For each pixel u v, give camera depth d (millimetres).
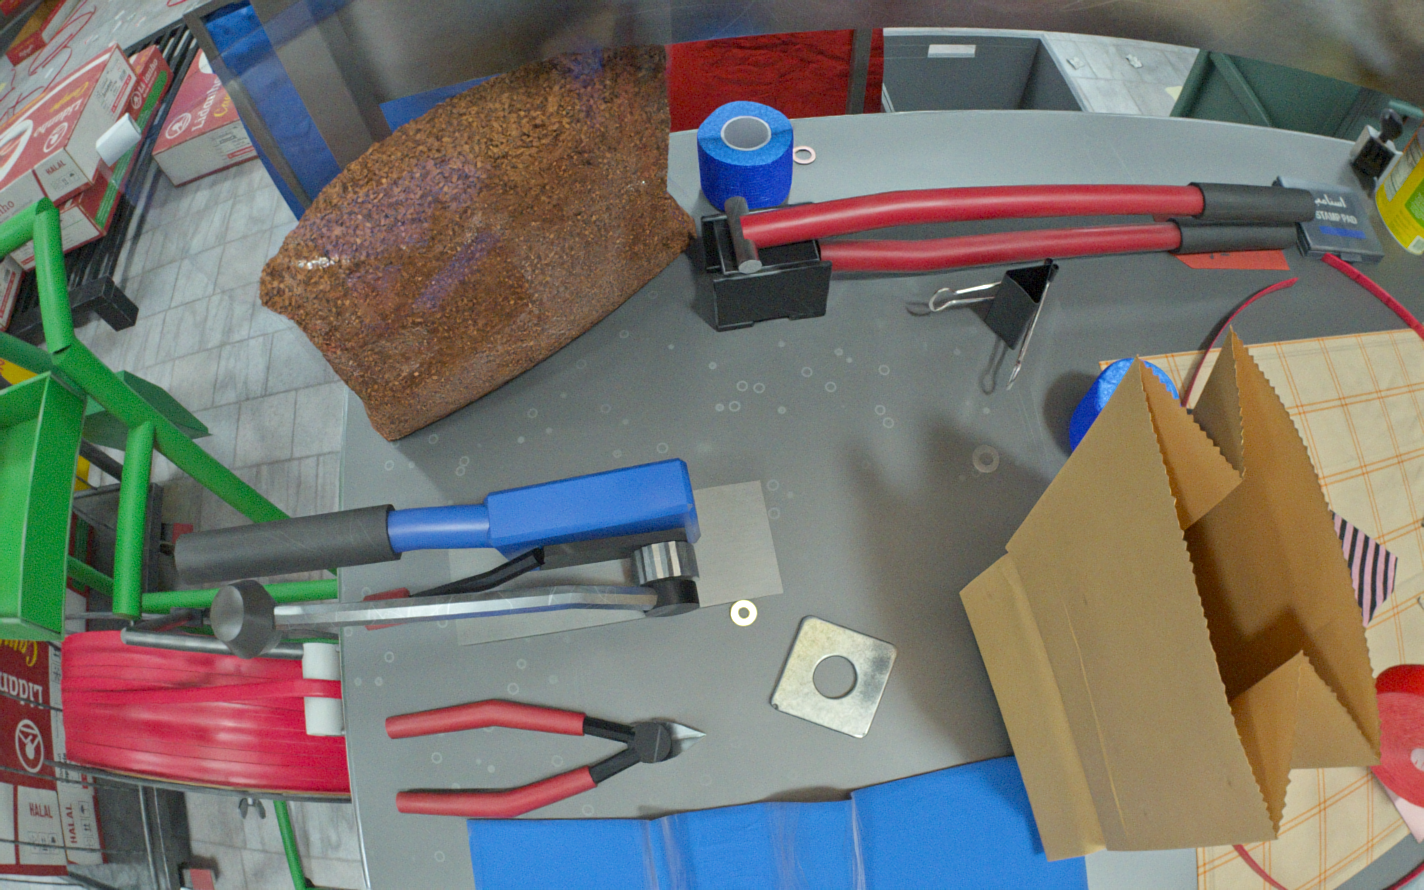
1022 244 455
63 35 2386
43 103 1311
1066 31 424
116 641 596
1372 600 371
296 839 1149
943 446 435
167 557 1353
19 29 2677
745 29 419
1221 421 228
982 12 412
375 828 368
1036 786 345
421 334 363
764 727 385
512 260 361
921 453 434
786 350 460
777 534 421
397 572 421
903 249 450
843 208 408
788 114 1076
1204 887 328
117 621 1100
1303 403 433
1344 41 386
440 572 421
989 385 447
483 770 381
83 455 1017
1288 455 211
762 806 365
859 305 469
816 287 437
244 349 1520
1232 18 393
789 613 406
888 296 470
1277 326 456
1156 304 464
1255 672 267
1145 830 245
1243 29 401
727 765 379
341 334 339
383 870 359
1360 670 170
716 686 394
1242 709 210
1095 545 262
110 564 1140
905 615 402
